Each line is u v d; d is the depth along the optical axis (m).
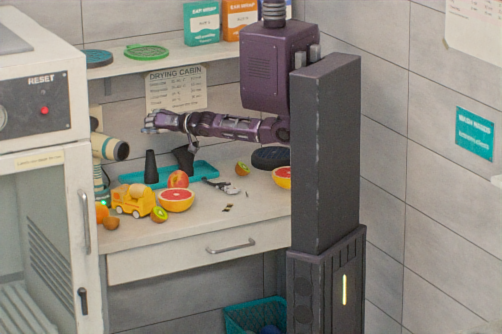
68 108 3.194
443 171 3.507
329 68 3.281
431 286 3.665
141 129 3.885
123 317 4.244
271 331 4.342
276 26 3.340
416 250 3.706
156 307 4.291
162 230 3.678
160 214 3.718
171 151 4.004
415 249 3.710
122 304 4.227
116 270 3.646
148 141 4.085
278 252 4.406
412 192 3.671
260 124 3.753
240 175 4.064
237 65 4.149
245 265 4.405
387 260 3.867
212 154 4.208
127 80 3.985
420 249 3.685
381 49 3.686
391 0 3.591
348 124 3.395
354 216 3.524
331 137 3.325
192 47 3.910
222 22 3.972
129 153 3.770
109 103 3.981
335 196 3.404
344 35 3.863
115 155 3.726
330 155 3.338
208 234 3.751
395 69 3.638
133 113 4.030
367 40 3.748
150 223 3.727
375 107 3.774
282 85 3.311
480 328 2.999
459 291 3.537
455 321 3.581
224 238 3.781
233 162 4.196
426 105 3.526
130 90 4.000
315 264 3.374
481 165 3.339
